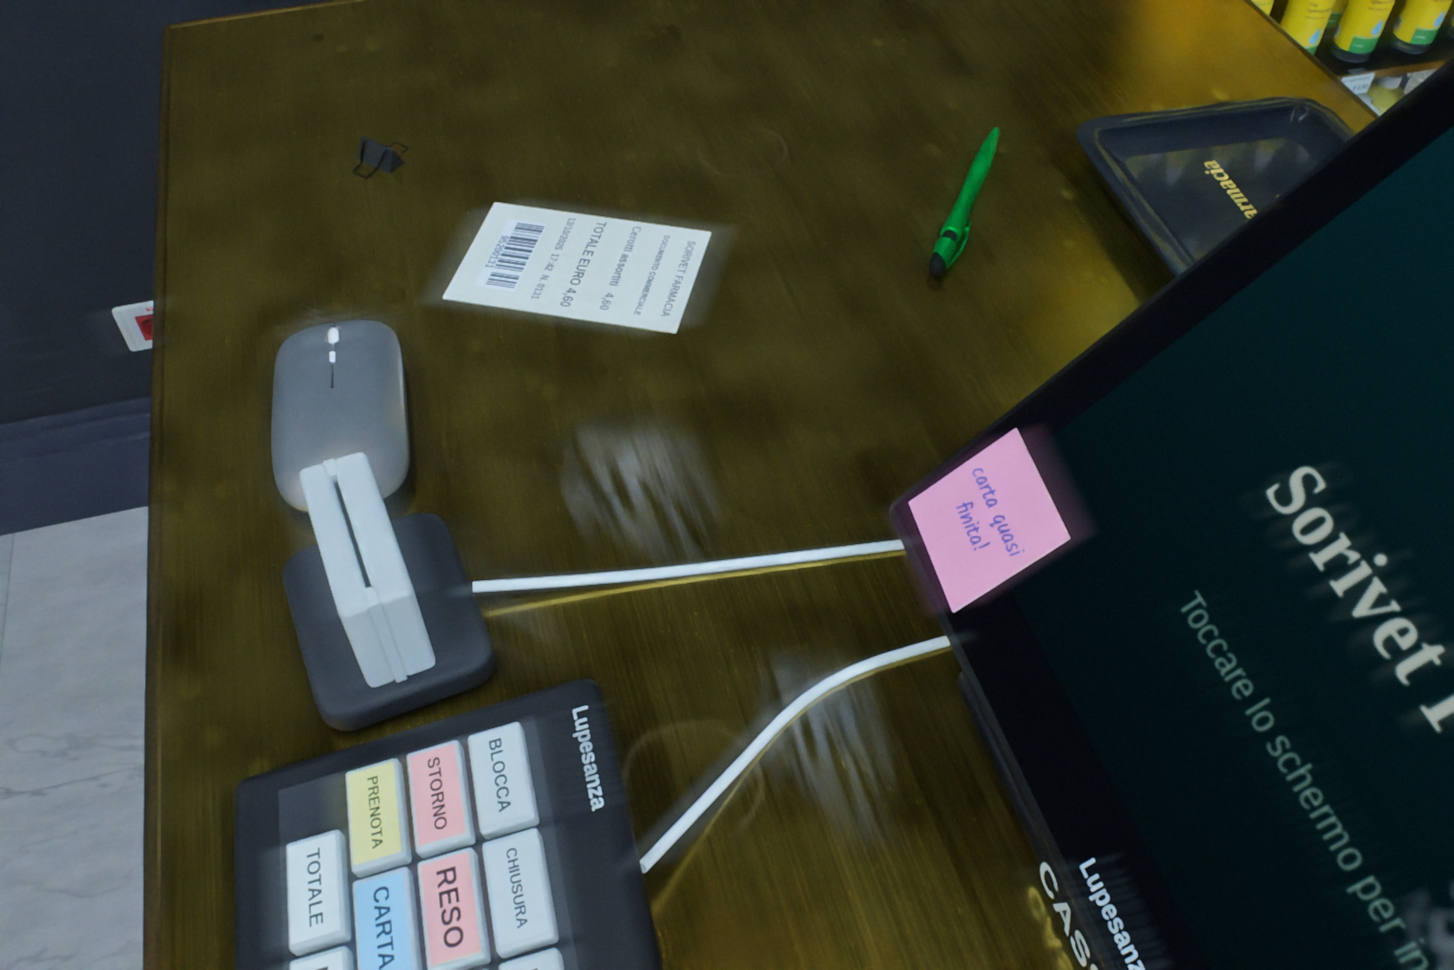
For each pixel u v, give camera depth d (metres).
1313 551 0.361
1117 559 0.403
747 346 0.596
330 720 0.450
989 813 0.440
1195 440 0.398
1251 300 0.401
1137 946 0.358
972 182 0.667
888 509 0.531
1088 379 0.433
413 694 0.454
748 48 0.773
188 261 0.634
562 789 0.405
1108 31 0.791
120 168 1.524
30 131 1.456
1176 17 0.805
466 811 0.398
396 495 0.533
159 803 0.439
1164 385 0.412
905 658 0.482
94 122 1.471
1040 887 0.422
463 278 0.626
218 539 0.517
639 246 0.643
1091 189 0.680
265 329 0.601
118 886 1.531
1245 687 0.361
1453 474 0.341
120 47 1.414
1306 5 1.565
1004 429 0.450
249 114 0.722
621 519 0.526
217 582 0.502
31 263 1.585
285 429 0.526
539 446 0.553
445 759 0.411
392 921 0.378
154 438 0.553
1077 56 0.771
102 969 1.463
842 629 0.490
